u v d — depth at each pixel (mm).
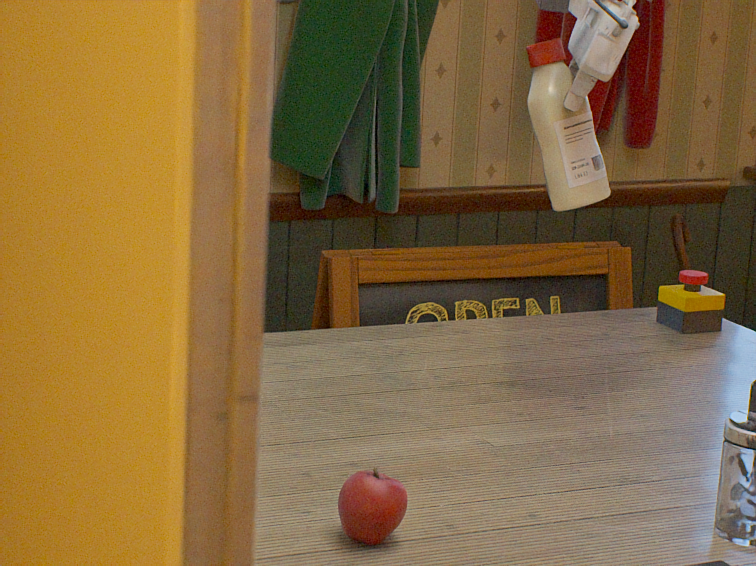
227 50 627
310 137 3257
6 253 893
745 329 2463
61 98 771
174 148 625
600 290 2950
